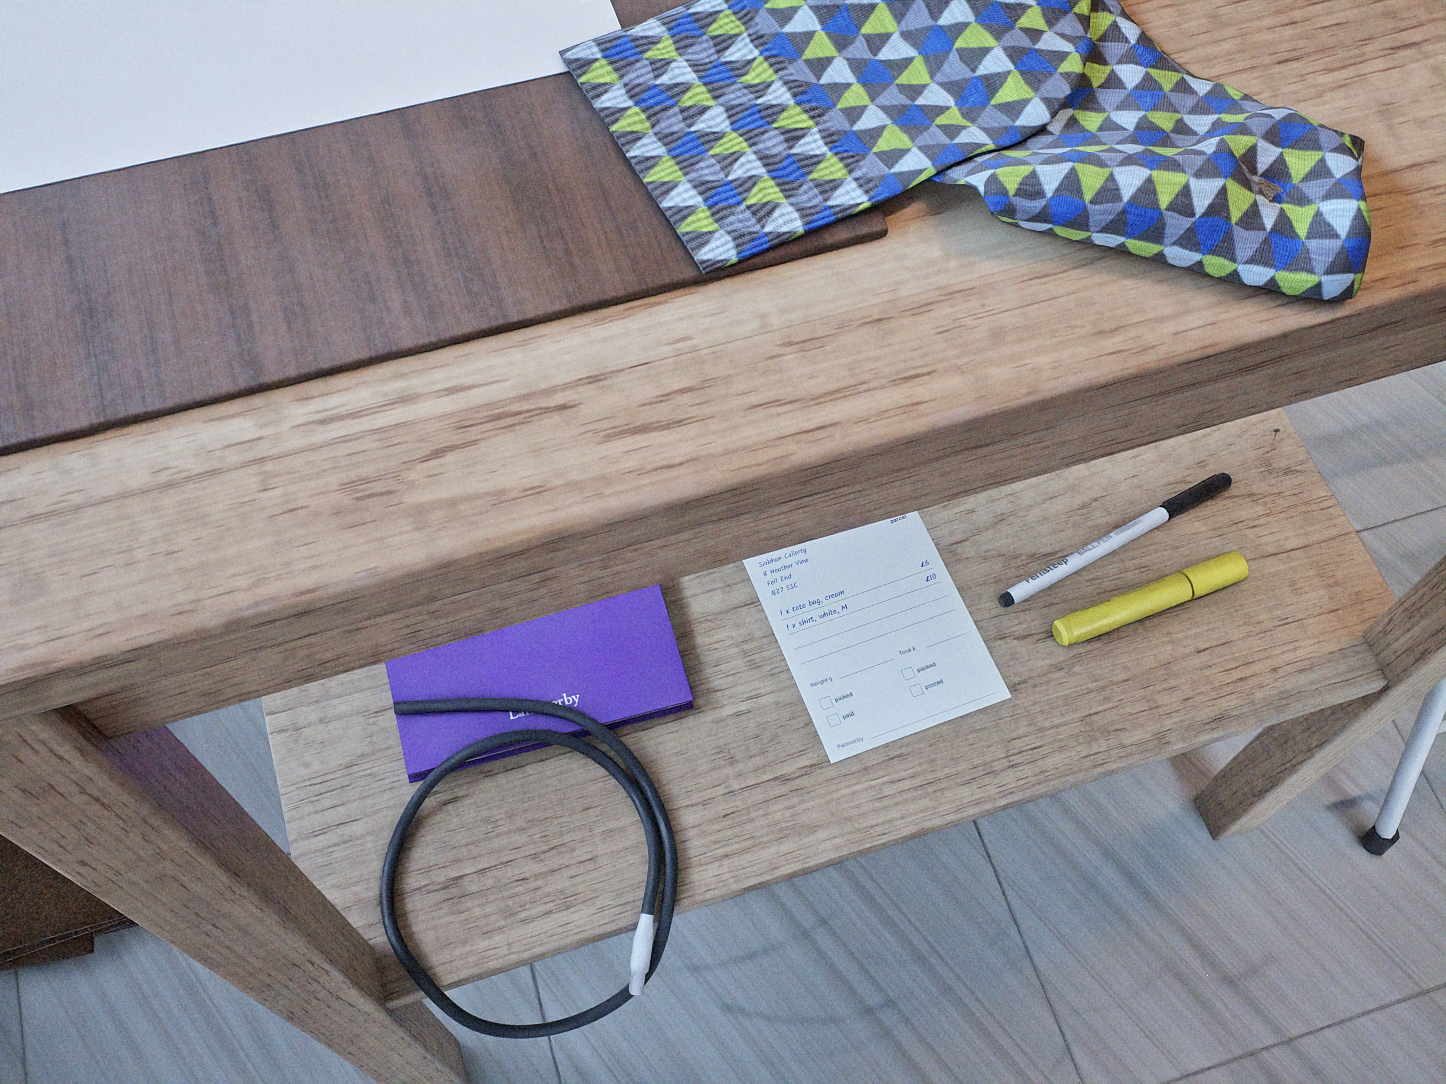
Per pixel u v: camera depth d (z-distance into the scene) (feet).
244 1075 3.143
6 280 1.031
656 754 2.466
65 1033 3.177
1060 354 1.033
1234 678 2.554
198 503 0.963
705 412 1.004
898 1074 3.171
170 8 1.154
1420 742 3.116
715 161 1.085
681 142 1.094
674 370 1.020
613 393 1.010
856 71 1.133
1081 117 1.116
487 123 1.109
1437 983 3.289
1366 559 2.669
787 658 2.551
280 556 0.946
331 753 2.455
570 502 0.969
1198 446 2.774
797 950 3.288
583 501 0.970
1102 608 2.553
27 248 1.044
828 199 1.072
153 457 0.978
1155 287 1.062
